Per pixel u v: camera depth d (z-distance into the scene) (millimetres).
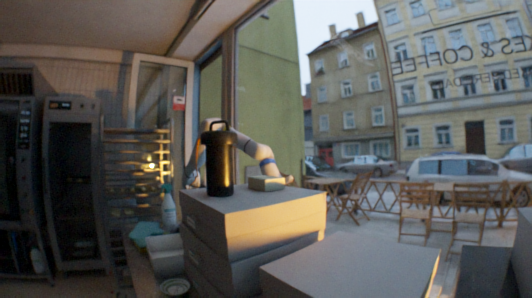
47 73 1862
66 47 1965
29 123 1187
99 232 1637
